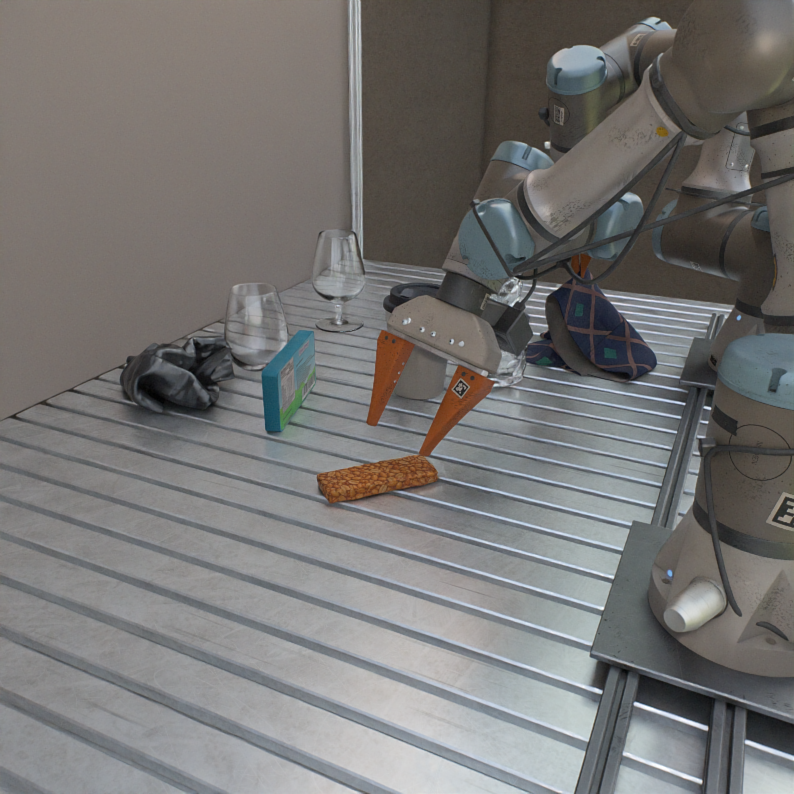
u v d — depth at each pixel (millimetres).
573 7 2264
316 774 465
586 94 813
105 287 1013
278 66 1271
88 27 917
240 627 582
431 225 2279
